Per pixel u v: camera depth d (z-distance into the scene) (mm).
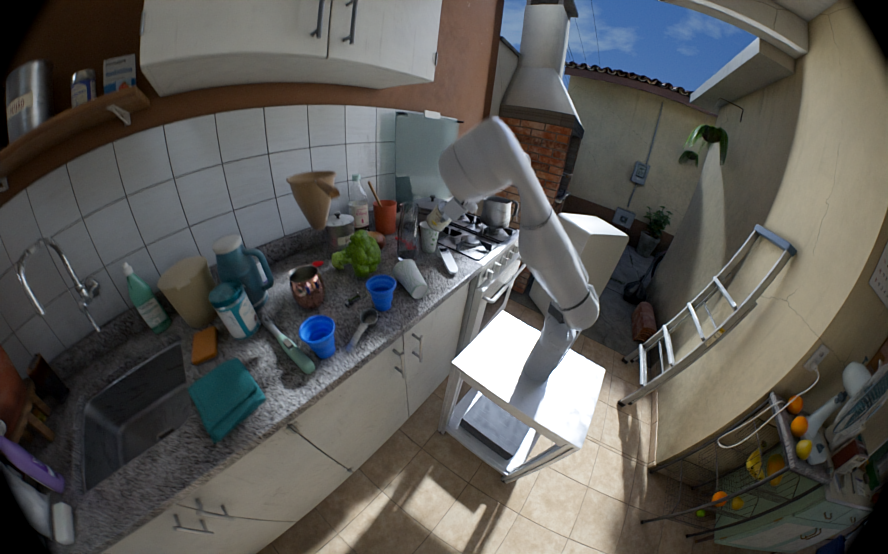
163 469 145
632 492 714
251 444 269
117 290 266
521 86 1451
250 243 630
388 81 634
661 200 3121
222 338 426
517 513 725
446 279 752
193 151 369
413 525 667
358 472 836
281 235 721
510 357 708
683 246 1631
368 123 810
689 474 629
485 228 1127
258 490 335
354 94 703
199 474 179
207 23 136
